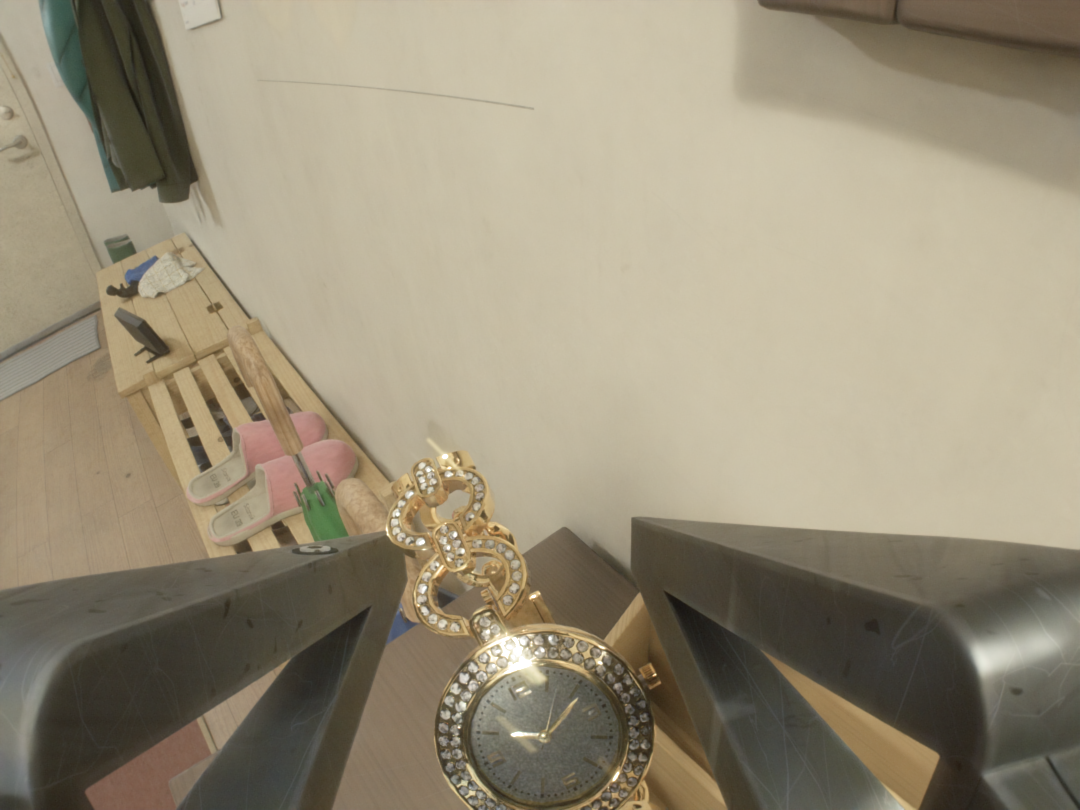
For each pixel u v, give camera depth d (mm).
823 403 245
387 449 924
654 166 257
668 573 86
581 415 410
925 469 217
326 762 67
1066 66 119
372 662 86
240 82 703
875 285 201
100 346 2502
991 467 192
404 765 346
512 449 531
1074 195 133
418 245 489
